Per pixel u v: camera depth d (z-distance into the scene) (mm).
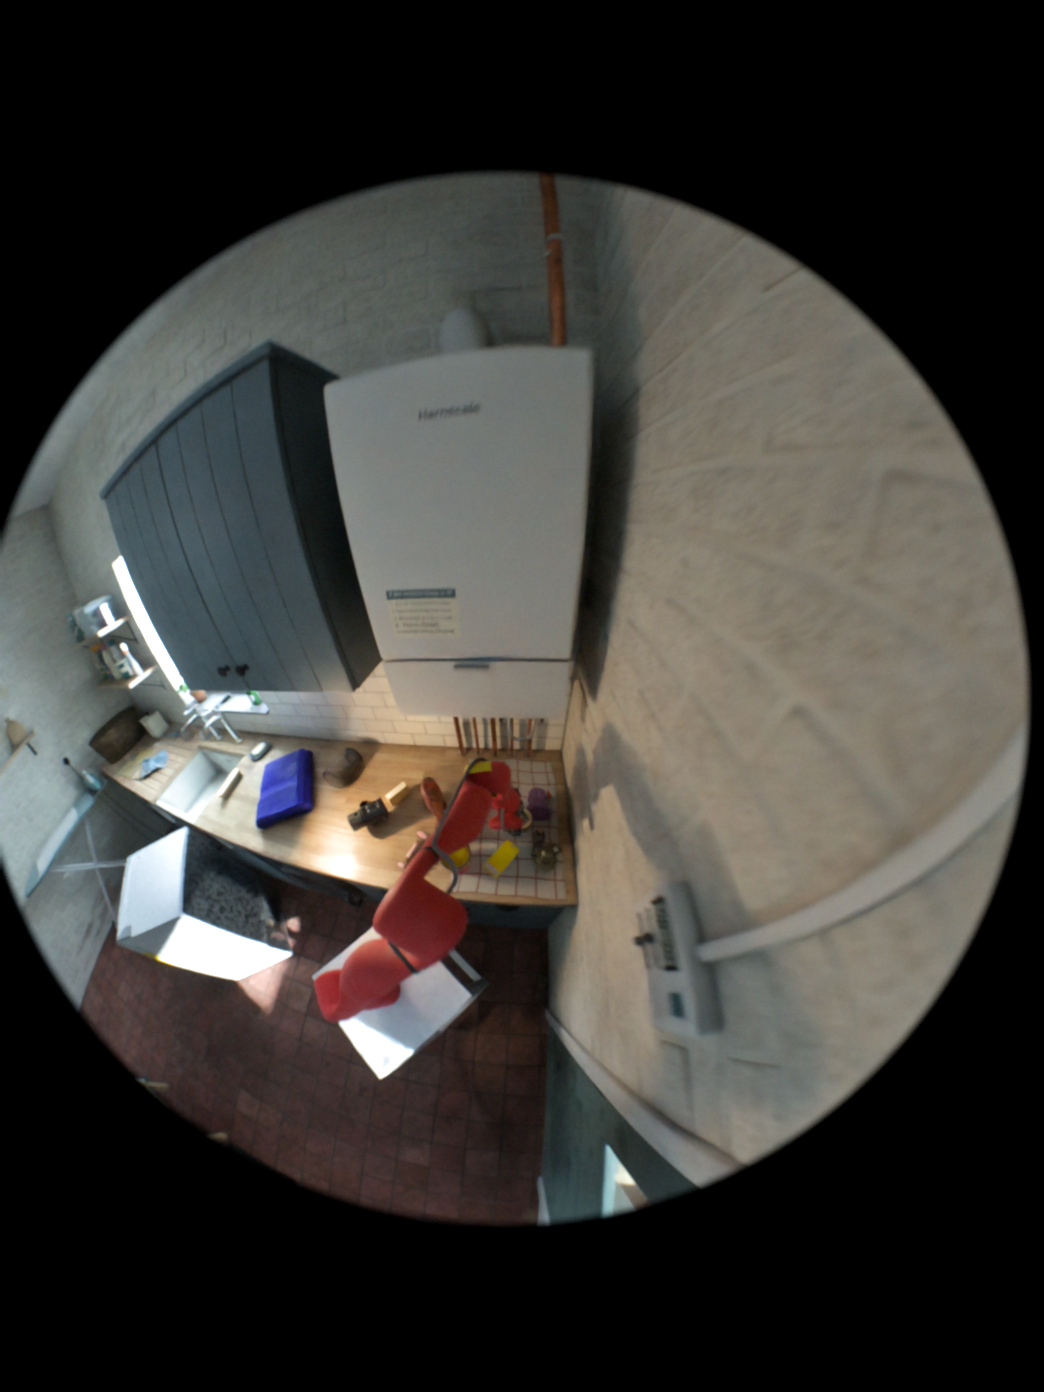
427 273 233
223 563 421
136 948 370
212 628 524
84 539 488
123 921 385
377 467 349
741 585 177
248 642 548
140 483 265
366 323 313
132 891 498
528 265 222
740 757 186
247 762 1104
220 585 453
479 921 1119
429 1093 575
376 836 851
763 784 158
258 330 251
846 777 90
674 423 217
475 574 458
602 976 403
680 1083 111
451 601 492
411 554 440
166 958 482
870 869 62
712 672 225
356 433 312
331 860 768
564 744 1108
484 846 828
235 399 224
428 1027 464
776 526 130
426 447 332
